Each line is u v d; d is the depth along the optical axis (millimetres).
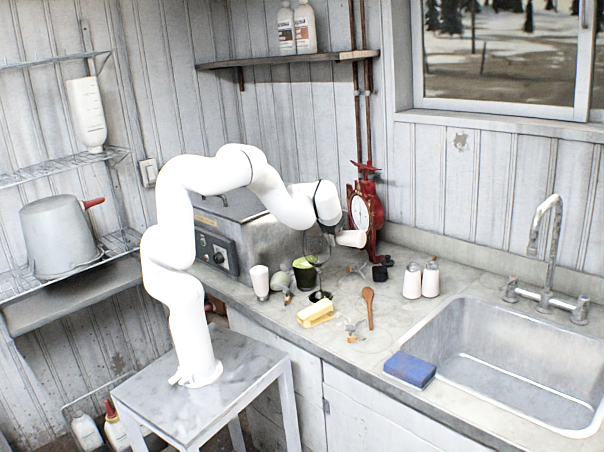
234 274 1511
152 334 2123
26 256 1641
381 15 1448
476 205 1434
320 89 1765
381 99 1567
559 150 1181
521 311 1228
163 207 1023
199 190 991
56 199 1537
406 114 1507
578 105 1188
